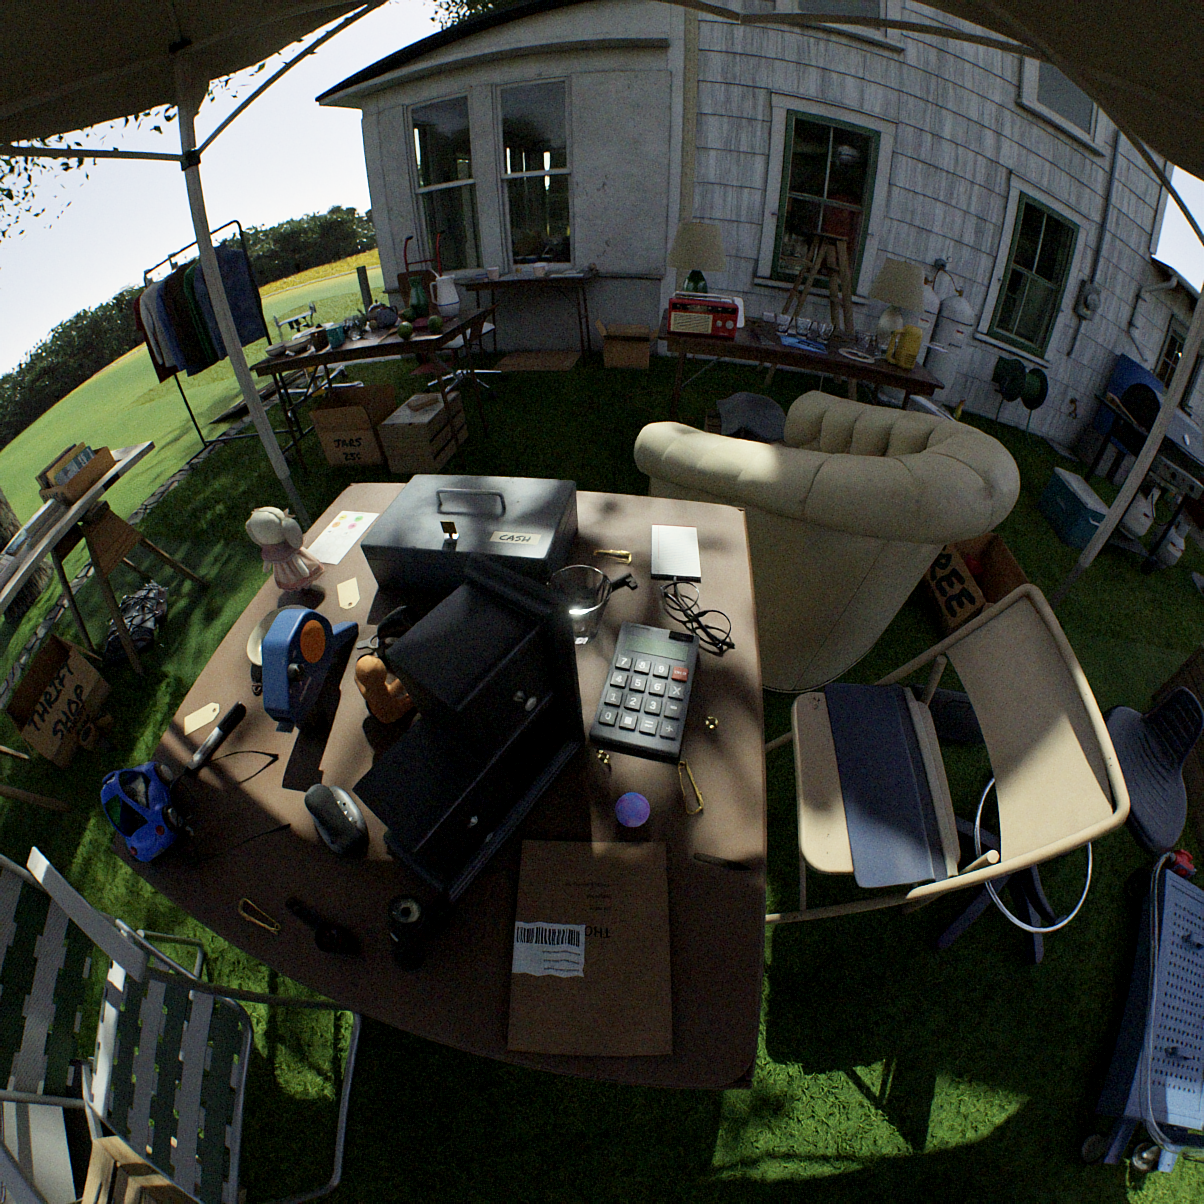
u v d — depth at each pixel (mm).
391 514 676
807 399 1474
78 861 794
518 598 359
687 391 3026
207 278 681
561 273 2942
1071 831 399
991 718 627
